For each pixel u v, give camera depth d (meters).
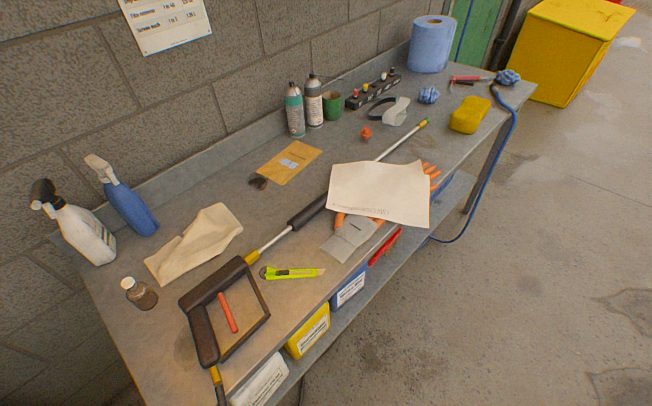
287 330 0.668
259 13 0.952
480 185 1.756
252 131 1.083
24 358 0.968
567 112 2.650
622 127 2.455
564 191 2.029
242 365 0.625
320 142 1.138
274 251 0.814
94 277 0.796
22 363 0.972
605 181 2.065
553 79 2.622
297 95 0.978
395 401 1.288
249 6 0.918
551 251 1.727
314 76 1.086
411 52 1.453
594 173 2.124
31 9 0.606
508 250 1.750
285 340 0.674
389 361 1.395
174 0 0.768
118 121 0.822
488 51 2.568
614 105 2.674
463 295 1.585
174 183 0.962
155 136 0.911
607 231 1.793
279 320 0.685
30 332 0.939
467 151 1.044
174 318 0.705
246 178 1.026
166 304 0.730
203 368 0.627
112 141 0.834
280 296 0.724
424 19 1.400
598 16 2.488
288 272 0.758
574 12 2.511
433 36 1.341
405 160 1.034
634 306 1.488
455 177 1.762
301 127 1.140
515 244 1.774
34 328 0.941
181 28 0.811
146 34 0.761
